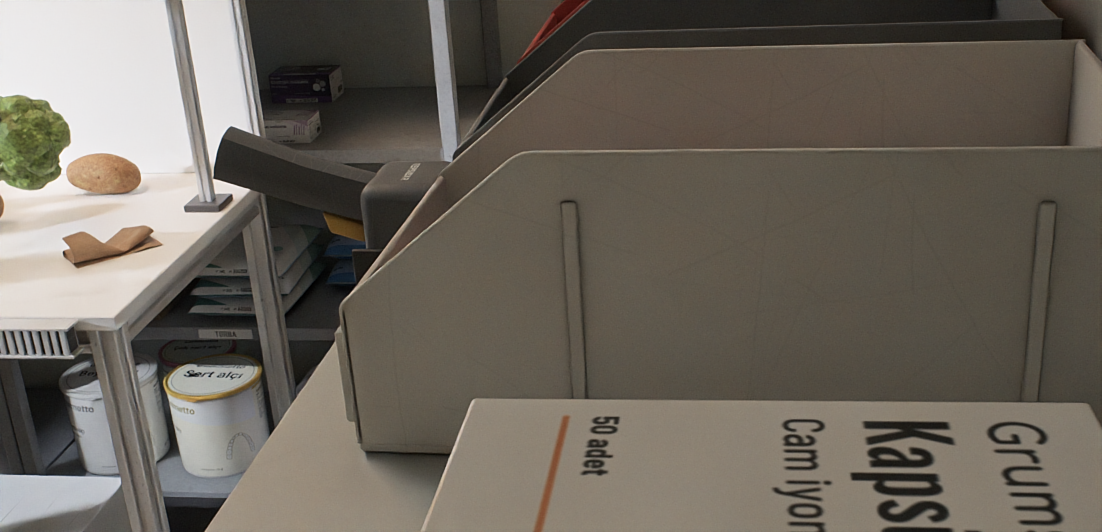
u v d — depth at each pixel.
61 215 2.094
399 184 0.893
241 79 2.166
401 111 2.585
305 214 2.941
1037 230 0.298
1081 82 0.375
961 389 0.318
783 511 0.182
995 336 0.311
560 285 0.323
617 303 0.323
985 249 0.303
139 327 1.794
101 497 2.277
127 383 1.760
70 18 2.184
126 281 1.815
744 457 0.196
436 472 0.342
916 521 0.178
